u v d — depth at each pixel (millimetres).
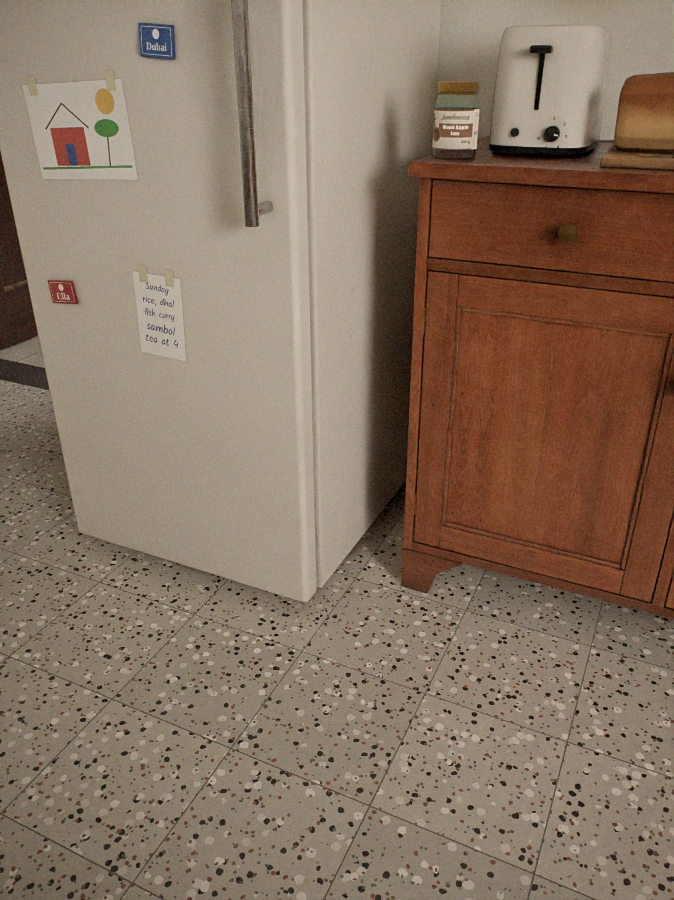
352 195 1291
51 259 1375
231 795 1145
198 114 1119
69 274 1372
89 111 1199
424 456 1433
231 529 1478
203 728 1260
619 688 1336
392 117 1380
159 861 1052
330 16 1101
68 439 1575
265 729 1258
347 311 1371
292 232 1138
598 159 1199
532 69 1167
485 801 1134
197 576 1629
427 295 1288
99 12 1118
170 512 1535
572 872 1035
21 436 2235
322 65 1108
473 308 1266
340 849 1067
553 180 1106
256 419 1327
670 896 1005
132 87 1148
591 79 1164
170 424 1425
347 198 1276
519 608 1531
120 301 1346
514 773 1179
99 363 1438
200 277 1247
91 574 1637
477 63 1534
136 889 1016
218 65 1072
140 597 1566
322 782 1165
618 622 1492
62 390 1517
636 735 1244
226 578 1551
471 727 1260
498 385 1312
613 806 1126
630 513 1308
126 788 1157
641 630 1471
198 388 1355
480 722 1269
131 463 1522
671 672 1370
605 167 1113
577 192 1114
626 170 1083
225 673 1372
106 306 1366
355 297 1391
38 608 1536
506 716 1280
